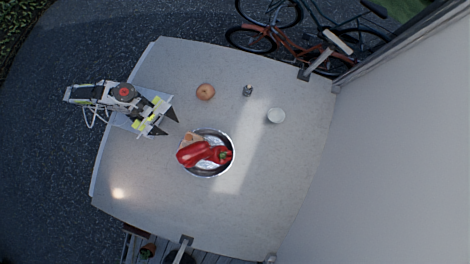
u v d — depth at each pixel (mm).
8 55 1744
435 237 140
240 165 723
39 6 1814
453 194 146
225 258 1470
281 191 712
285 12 1819
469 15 114
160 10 1802
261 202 706
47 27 1808
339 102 722
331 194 538
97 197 689
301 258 483
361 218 349
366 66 507
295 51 1492
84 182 1536
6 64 1714
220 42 1739
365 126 491
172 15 1789
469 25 122
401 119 337
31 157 1540
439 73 222
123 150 721
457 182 146
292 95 762
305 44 1760
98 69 1692
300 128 745
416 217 200
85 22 1795
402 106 341
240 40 1747
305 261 452
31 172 1514
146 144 726
